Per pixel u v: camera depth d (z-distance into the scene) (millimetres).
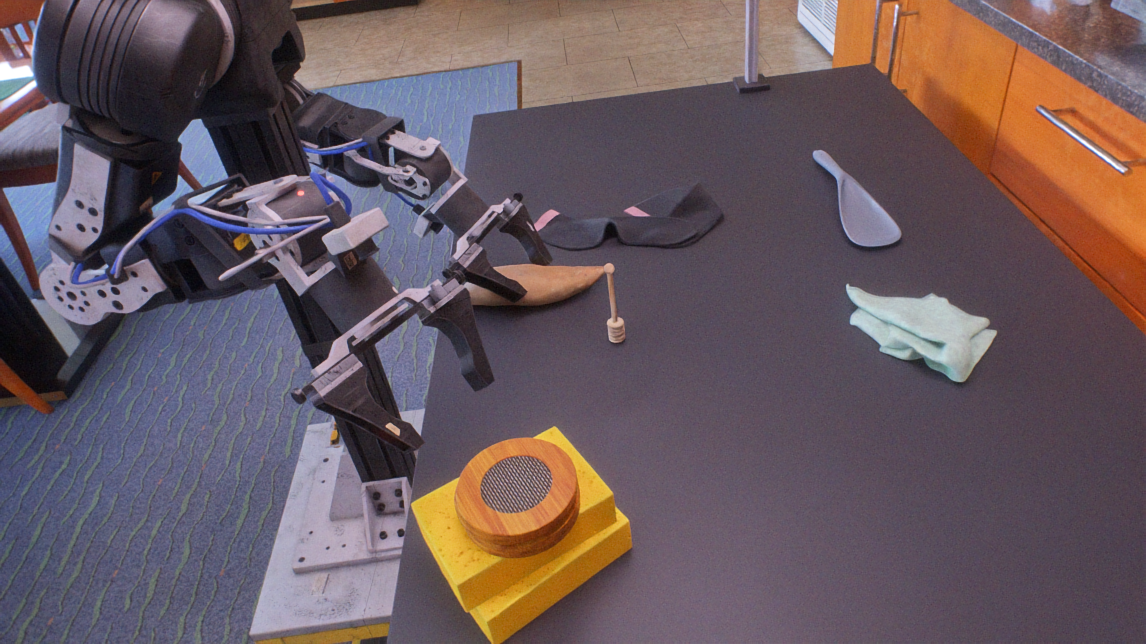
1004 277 949
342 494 1042
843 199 1104
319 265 615
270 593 1002
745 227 1107
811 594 647
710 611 645
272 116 733
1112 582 625
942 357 812
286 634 963
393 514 1062
